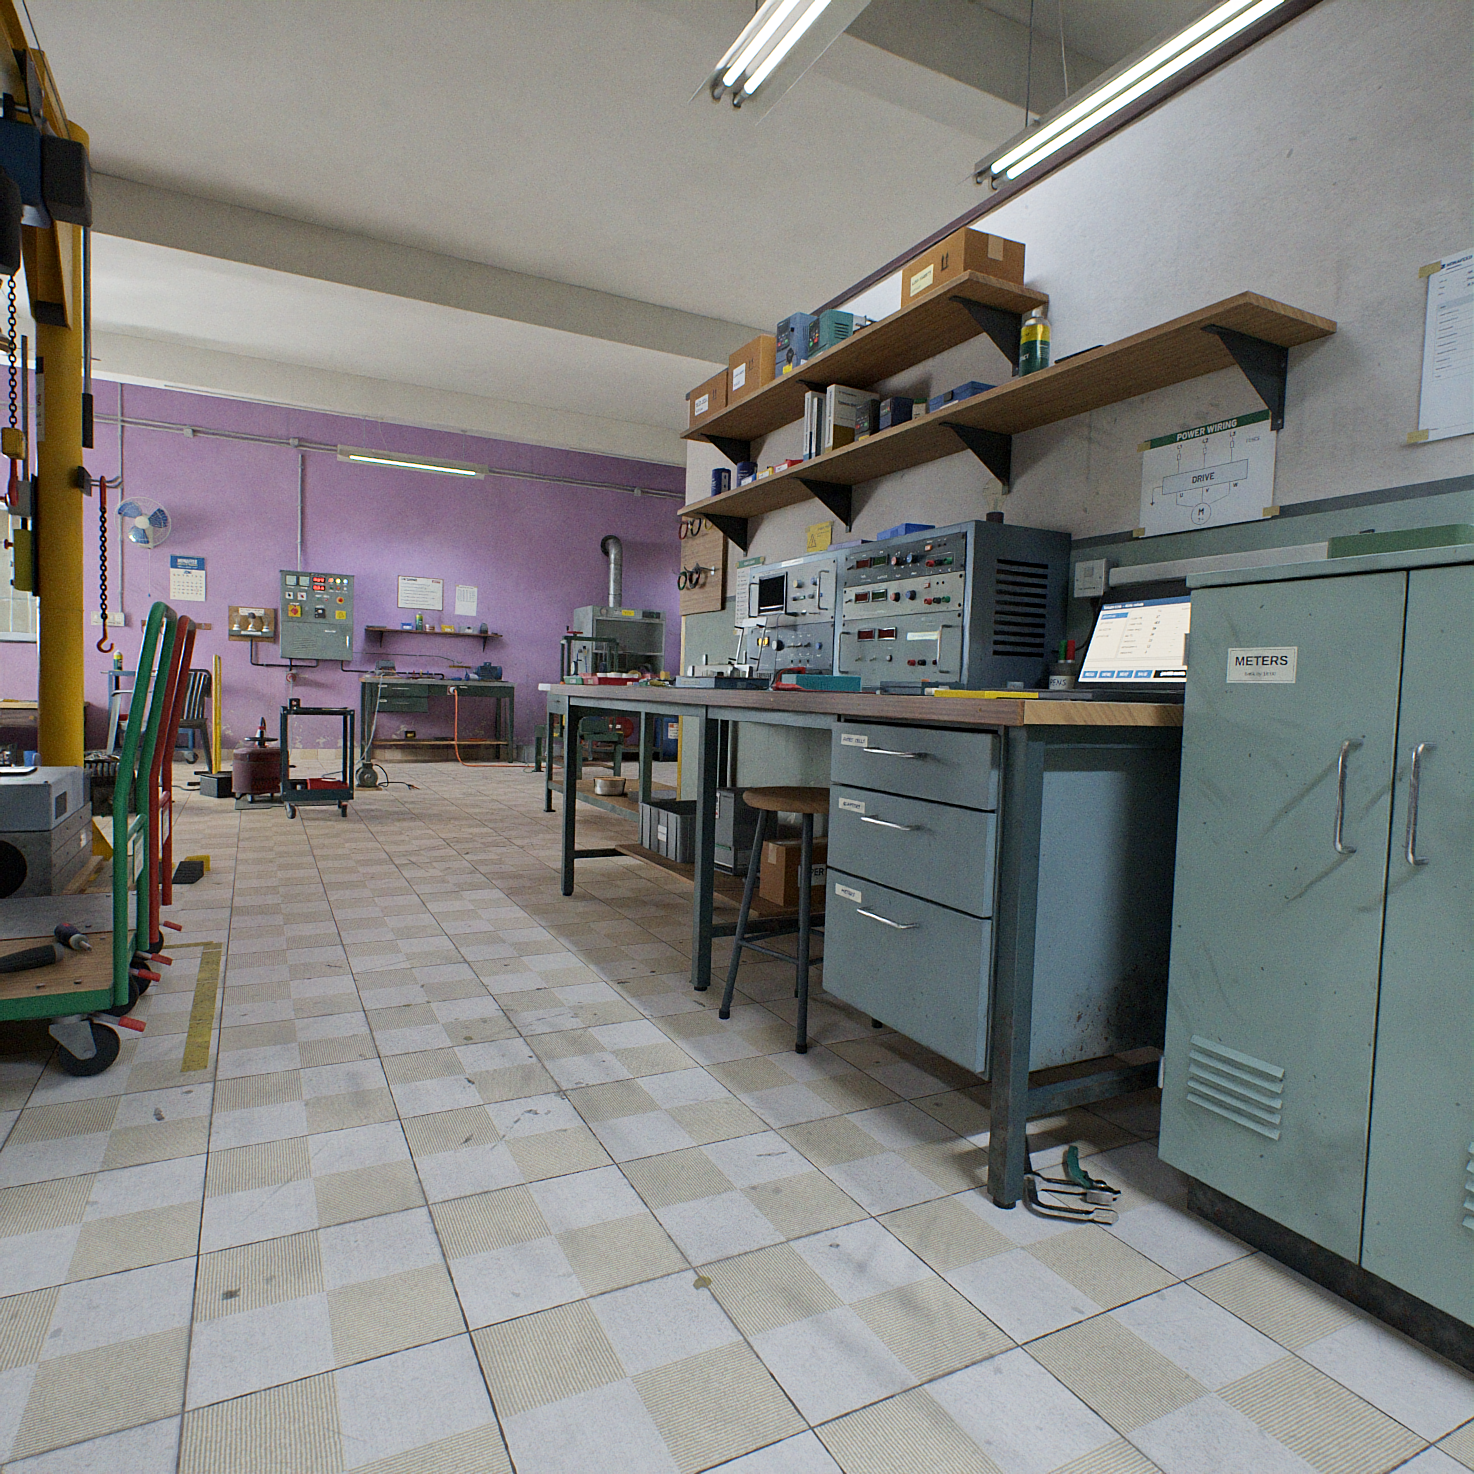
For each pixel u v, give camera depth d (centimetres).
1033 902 142.6
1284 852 127.8
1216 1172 136.6
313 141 440.5
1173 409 196.7
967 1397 105.7
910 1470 95.5
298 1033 206.8
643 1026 217.8
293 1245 129.9
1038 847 142.3
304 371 759.8
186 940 275.7
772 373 313.0
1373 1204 117.5
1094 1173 156.7
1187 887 141.0
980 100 348.1
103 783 507.5
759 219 500.0
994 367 244.5
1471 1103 108.1
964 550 209.7
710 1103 178.5
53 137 270.2
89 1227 132.6
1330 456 168.0
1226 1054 134.7
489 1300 119.7
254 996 229.7
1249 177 182.0
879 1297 122.7
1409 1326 118.4
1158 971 164.4
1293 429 174.0
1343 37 166.4
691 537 408.7
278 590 862.9
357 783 663.7
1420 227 155.2
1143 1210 145.8
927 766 157.1
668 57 373.8
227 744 851.6
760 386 311.3
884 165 445.2
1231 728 134.8
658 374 753.0
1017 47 348.9
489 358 728.4
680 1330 115.2
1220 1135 136.0
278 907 318.3
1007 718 136.6
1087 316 217.2
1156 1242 137.3
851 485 301.6
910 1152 161.9
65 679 341.0
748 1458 96.4
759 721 214.9
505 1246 131.2
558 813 570.7
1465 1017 108.6
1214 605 137.2
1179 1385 108.7
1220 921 136.2
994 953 146.3
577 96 400.4
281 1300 118.4
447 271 554.7
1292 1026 126.7
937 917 154.7
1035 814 141.6
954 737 151.1
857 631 246.1
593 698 320.2
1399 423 157.9
